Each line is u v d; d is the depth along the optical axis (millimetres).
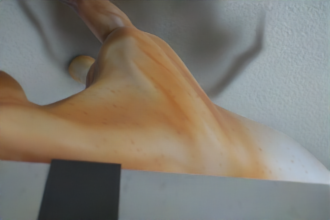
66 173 160
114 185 157
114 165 165
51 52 330
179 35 339
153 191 158
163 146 209
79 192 153
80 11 267
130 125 207
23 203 149
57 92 335
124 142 199
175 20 336
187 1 336
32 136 180
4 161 164
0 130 178
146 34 248
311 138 367
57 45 330
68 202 149
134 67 227
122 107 215
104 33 257
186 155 214
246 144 235
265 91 355
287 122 362
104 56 234
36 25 325
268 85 354
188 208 153
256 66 351
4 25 323
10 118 181
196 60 343
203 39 341
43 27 326
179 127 219
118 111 211
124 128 204
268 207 156
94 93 215
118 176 161
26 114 184
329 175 252
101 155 190
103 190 155
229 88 351
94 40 332
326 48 355
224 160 222
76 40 331
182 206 153
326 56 356
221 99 352
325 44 354
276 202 158
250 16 343
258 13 344
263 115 358
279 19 346
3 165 162
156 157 205
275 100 357
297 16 348
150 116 216
